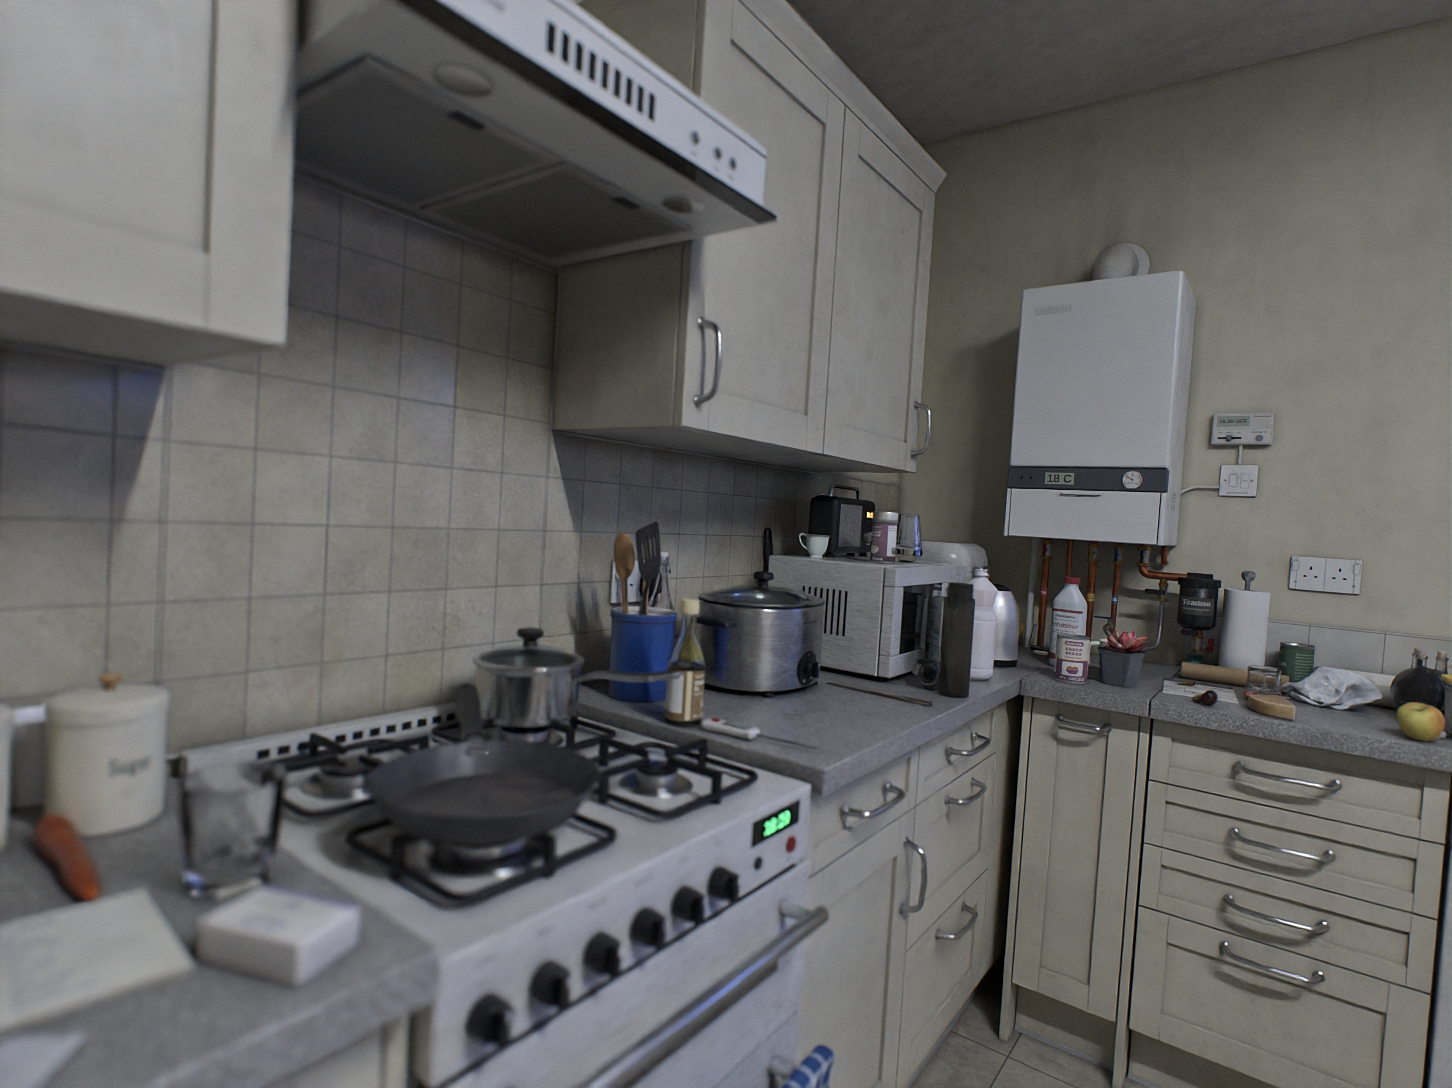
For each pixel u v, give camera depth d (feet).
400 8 2.293
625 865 2.686
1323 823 5.154
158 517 3.148
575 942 2.456
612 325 4.452
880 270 5.959
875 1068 4.757
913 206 6.357
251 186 2.413
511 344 4.476
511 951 2.249
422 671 4.158
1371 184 6.515
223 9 2.320
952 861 5.646
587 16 2.850
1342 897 5.092
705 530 6.059
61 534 2.905
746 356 4.627
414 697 4.131
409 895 2.397
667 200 3.565
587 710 4.551
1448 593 6.213
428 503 4.119
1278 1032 5.307
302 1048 1.724
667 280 4.211
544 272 4.631
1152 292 6.592
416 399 4.023
